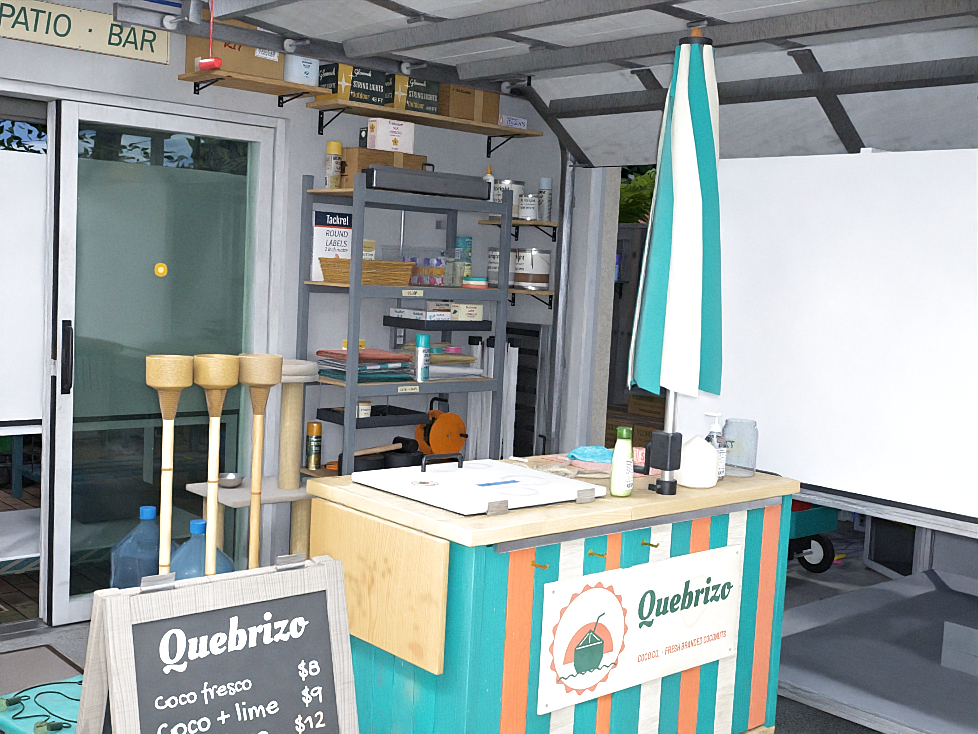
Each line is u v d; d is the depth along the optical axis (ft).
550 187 17.248
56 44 13.400
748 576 10.012
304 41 13.454
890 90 12.449
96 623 6.167
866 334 10.796
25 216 14.205
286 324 15.911
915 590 15.299
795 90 12.927
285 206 15.758
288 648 6.745
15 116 26.082
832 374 11.073
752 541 9.999
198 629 6.391
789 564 19.436
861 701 11.121
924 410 10.383
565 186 17.014
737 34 11.529
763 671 10.321
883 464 10.694
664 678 9.359
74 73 13.614
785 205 11.425
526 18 11.267
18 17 13.086
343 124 16.202
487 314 18.385
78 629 14.299
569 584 8.424
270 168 15.655
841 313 10.987
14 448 21.316
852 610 14.208
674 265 8.925
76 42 13.552
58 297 13.904
